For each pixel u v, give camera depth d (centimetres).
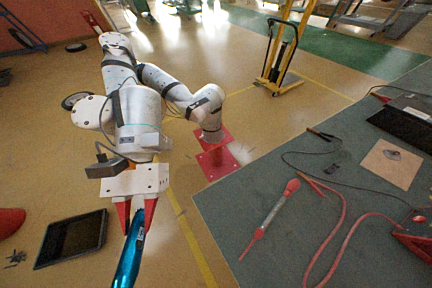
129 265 21.8
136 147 28.4
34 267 96.2
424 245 40.3
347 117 78.6
